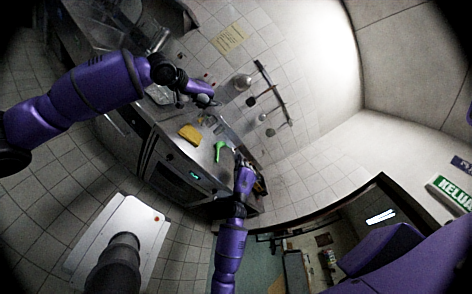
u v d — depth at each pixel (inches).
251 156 44.79
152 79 5.81
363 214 34.30
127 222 11.99
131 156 18.33
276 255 72.41
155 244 15.91
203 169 17.66
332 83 20.34
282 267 64.87
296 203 26.37
